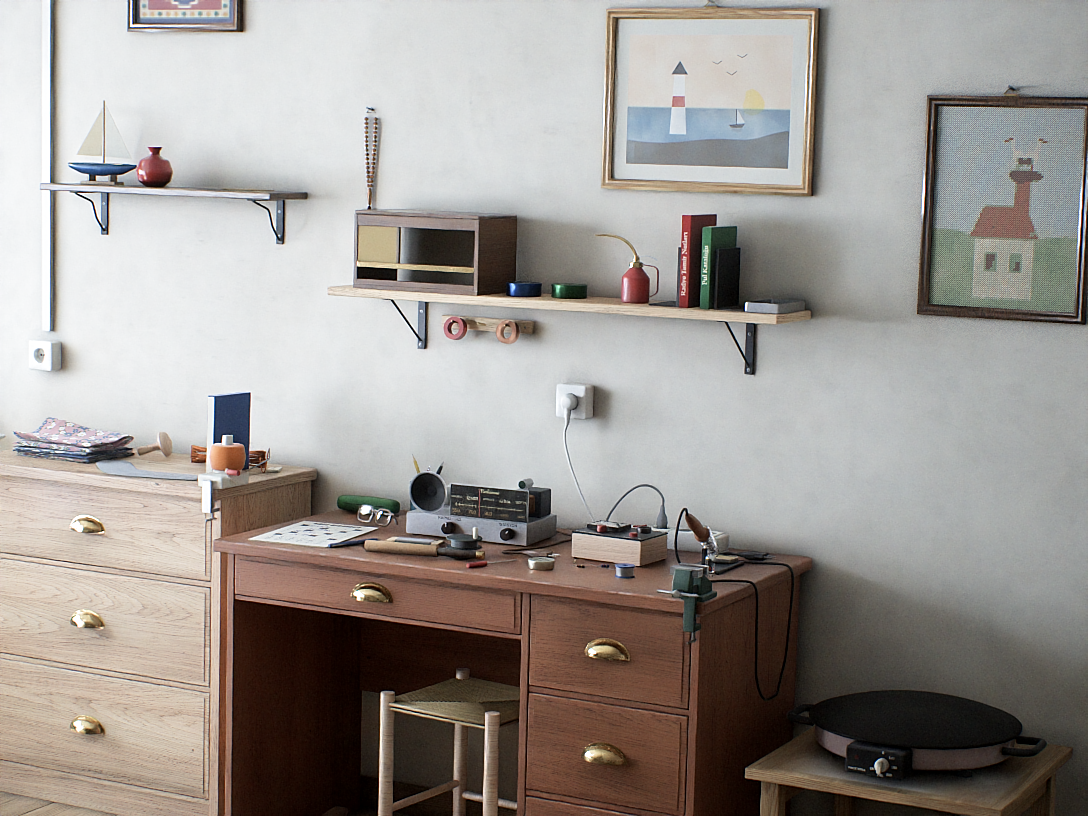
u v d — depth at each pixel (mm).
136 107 5672
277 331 5537
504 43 5170
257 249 5542
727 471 5010
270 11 5459
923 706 4489
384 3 5308
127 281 5736
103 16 5693
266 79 5483
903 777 4319
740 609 4629
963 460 4756
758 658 4740
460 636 5325
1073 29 4564
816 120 4837
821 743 4506
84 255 5793
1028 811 4761
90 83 5732
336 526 5130
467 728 5086
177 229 5648
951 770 4373
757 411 4963
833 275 4852
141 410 5754
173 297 5674
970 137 4677
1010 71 4632
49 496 5408
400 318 5369
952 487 4773
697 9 4924
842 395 4868
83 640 5401
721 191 4938
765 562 4817
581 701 4587
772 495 4966
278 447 5568
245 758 5060
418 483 5053
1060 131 4589
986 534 4748
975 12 4654
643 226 5050
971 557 4767
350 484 5479
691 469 5051
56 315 5854
